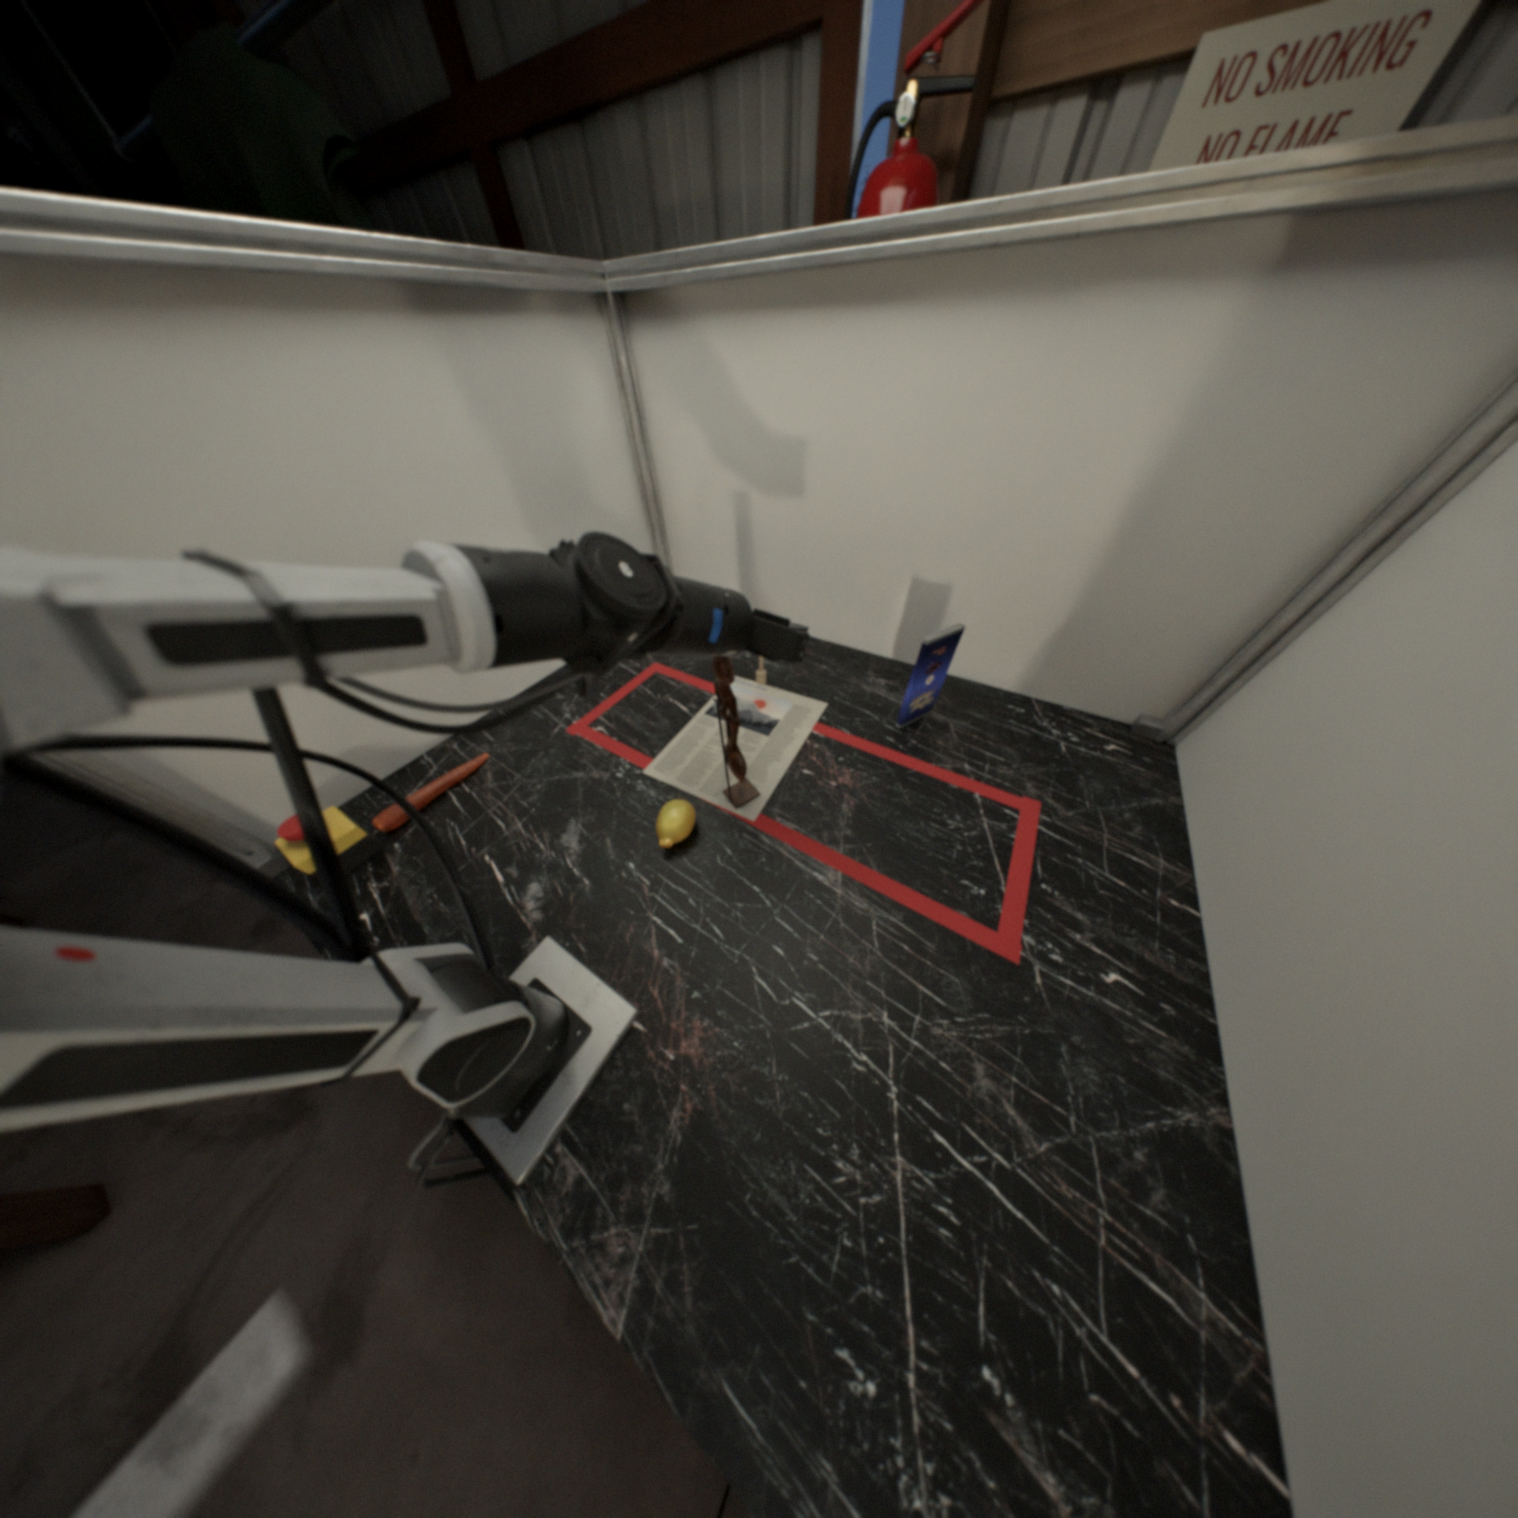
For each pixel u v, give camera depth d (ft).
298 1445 2.201
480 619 0.564
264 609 0.409
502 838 1.799
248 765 1.642
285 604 0.415
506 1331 2.435
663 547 3.027
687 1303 0.913
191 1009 0.482
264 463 1.404
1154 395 1.435
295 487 1.482
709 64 2.924
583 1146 1.098
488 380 1.848
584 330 2.112
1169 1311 0.885
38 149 7.269
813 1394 0.830
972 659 2.404
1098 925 1.457
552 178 3.892
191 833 0.572
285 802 1.782
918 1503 0.749
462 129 3.912
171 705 1.424
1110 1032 1.236
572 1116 1.142
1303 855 1.202
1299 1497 0.732
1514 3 1.668
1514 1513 0.554
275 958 0.638
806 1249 0.962
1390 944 0.927
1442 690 1.035
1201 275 1.243
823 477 2.185
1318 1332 0.791
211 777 1.568
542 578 0.638
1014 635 2.195
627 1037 1.267
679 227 3.642
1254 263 1.187
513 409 1.972
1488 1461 0.585
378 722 1.969
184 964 0.525
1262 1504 0.738
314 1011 0.599
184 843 0.566
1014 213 1.296
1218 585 1.660
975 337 1.569
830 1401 0.824
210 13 4.110
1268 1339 0.853
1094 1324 0.877
